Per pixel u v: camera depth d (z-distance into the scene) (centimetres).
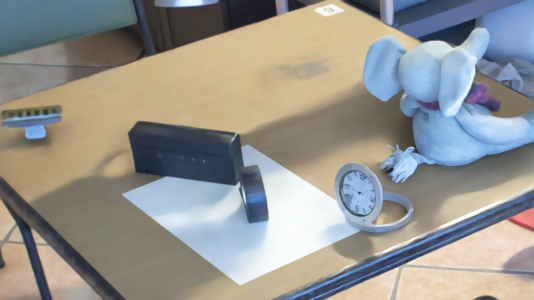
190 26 339.7
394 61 182.8
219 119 201.8
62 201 183.7
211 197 182.5
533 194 179.9
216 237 173.9
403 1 280.5
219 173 184.0
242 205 180.3
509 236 289.7
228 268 167.6
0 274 287.3
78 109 207.0
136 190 185.1
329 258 168.4
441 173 184.8
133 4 262.5
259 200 171.2
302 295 163.0
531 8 314.3
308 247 170.8
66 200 183.9
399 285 276.2
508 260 281.9
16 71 373.4
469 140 182.9
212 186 185.0
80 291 280.3
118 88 212.5
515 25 315.1
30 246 232.5
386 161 186.0
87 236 175.7
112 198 183.7
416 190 181.3
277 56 219.5
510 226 293.0
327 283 164.7
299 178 185.6
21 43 253.9
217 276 166.3
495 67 316.1
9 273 287.4
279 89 209.3
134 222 178.1
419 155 186.6
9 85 366.0
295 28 228.6
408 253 170.4
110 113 205.3
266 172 187.5
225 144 180.5
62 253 174.8
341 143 193.5
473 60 173.5
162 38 357.6
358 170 170.5
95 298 277.9
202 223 177.0
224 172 183.6
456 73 172.9
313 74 213.0
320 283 164.2
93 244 174.0
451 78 173.5
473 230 175.8
